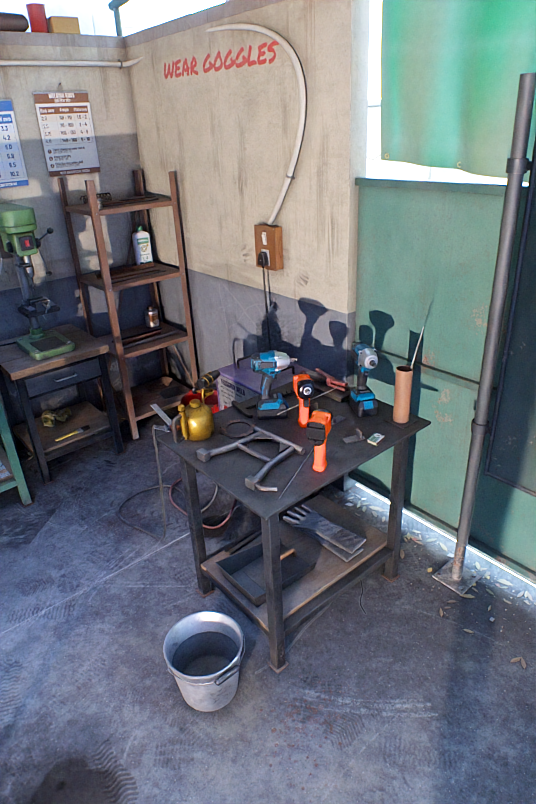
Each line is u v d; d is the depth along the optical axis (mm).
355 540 2132
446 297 1988
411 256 2047
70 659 1939
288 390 2164
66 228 3090
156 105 2922
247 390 2417
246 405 2064
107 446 3269
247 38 2247
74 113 2906
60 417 3160
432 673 1829
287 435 1852
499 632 1962
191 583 2251
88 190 2672
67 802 1506
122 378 3141
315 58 2016
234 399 2530
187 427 1821
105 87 2973
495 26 1591
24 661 1937
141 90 2986
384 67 1910
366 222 2158
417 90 1847
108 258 3311
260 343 2899
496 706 1710
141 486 2885
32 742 1667
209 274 3063
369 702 1747
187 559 2379
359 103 1993
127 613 2121
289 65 2123
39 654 1962
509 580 2183
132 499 2786
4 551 2469
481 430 1862
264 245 2530
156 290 3531
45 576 2318
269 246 2505
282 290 2615
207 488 2844
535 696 1732
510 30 1576
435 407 2196
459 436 2149
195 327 3381
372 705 1737
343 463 1685
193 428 1816
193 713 1739
